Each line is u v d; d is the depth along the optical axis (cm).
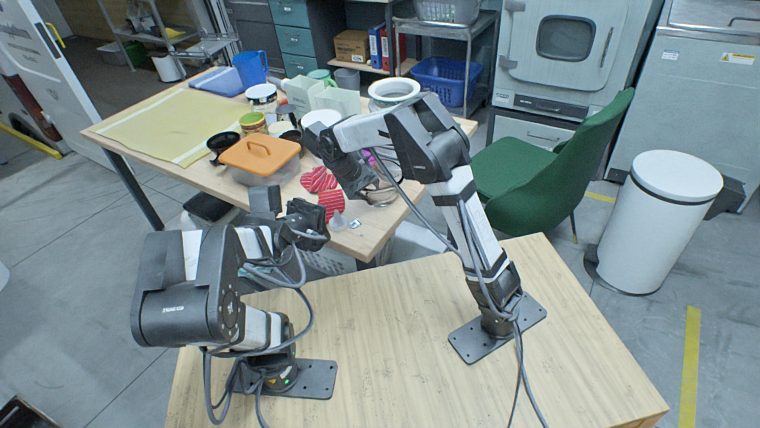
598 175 243.6
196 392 71.0
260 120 130.5
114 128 153.3
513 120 244.1
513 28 206.9
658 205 145.8
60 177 290.8
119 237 234.7
